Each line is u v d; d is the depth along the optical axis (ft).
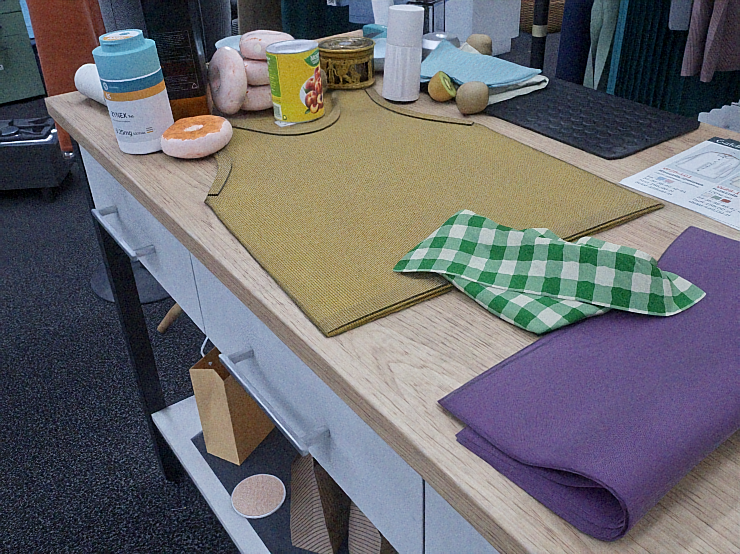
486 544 1.746
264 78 3.575
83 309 7.524
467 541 1.821
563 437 1.629
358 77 3.857
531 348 1.969
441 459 1.671
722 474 1.603
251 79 3.567
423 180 2.895
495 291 2.156
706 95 4.850
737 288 2.001
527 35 15.784
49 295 7.773
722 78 4.848
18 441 5.943
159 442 5.256
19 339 7.126
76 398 6.361
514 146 3.162
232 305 2.736
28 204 9.665
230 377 4.342
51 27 6.124
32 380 6.590
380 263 2.376
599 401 1.739
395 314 2.159
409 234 2.530
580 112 3.466
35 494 5.464
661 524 1.499
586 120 3.376
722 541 1.459
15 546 5.076
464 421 1.735
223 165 3.059
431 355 1.990
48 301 7.675
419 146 3.189
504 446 1.649
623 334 1.982
